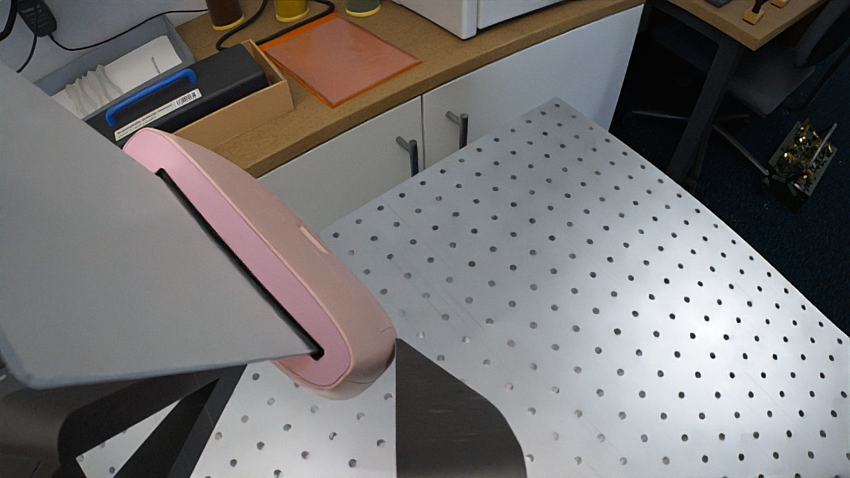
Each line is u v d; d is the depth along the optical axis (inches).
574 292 15.65
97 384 3.35
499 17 26.76
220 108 21.55
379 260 16.34
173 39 29.61
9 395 2.82
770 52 45.95
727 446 11.91
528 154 19.07
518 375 13.81
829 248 50.76
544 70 31.32
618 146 19.30
